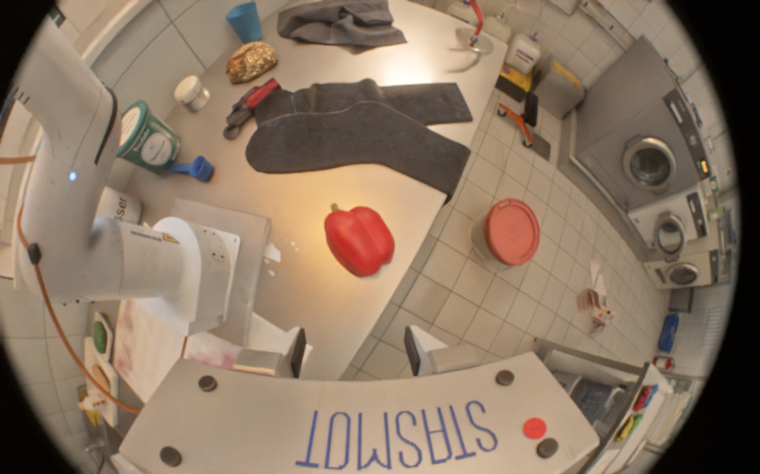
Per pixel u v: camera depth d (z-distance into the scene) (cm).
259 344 29.7
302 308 30.8
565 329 110.1
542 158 131.5
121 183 33.7
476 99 37.0
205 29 31.8
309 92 33.2
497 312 114.6
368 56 38.9
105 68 16.5
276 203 33.5
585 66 97.8
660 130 41.9
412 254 32.0
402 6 43.2
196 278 22.6
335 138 34.5
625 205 102.5
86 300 9.0
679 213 51.9
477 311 115.2
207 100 37.4
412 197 33.5
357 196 33.6
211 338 29.6
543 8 82.4
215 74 39.3
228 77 37.8
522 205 99.0
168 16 21.6
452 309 115.7
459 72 38.3
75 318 24.1
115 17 12.2
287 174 34.3
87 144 7.0
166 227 23.7
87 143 6.9
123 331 28.9
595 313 107.3
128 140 22.9
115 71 19.1
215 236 28.8
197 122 36.8
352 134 34.6
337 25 37.8
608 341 104.4
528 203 126.0
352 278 31.5
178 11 22.6
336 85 36.7
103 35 10.7
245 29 35.2
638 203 89.1
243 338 28.4
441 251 121.4
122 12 11.7
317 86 35.8
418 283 118.5
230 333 28.5
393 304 116.8
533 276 117.7
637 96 50.1
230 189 34.0
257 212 33.3
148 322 29.7
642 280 111.6
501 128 135.7
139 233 16.3
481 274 118.8
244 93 37.7
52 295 5.2
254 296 30.7
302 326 30.3
